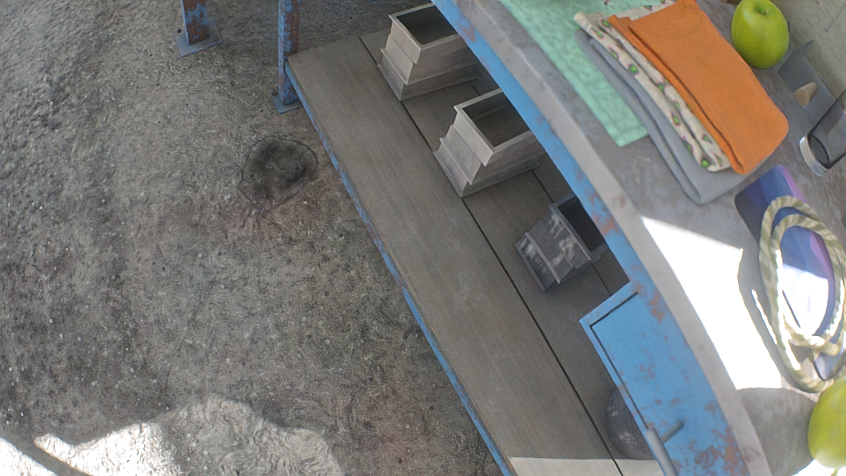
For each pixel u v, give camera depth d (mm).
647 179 436
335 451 1080
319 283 1237
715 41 524
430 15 1180
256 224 1269
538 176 1232
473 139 1040
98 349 1054
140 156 1285
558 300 1105
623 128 451
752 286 413
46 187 1187
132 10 1510
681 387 473
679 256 409
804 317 410
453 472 1105
